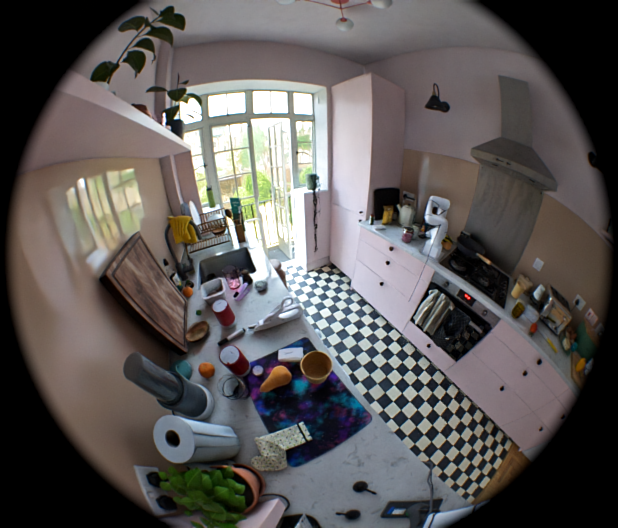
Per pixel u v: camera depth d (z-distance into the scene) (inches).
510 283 28.74
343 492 5.85
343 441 11.94
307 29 24.37
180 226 30.84
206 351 22.13
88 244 8.49
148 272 19.86
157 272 22.77
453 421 24.65
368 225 60.92
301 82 46.05
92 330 6.48
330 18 17.99
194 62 24.43
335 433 12.95
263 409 15.62
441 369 40.47
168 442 4.81
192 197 49.67
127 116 5.82
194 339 23.45
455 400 30.75
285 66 39.58
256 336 25.44
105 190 11.70
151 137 14.25
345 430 13.17
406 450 9.22
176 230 30.33
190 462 4.23
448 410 28.81
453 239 50.87
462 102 26.75
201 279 40.94
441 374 40.94
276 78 41.58
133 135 10.11
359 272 72.80
